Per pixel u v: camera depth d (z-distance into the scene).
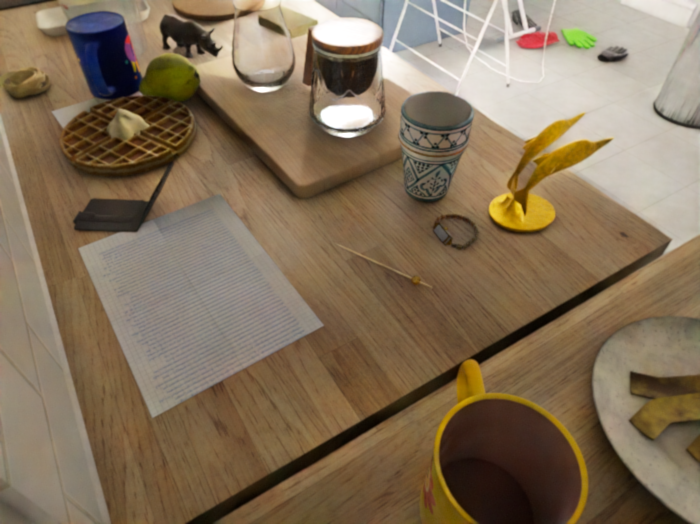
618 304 0.501
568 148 0.507
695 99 2.285
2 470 0.236
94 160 0.636
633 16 3.276
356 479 0.385
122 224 0.576
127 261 0.540
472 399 0.321
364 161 0.629
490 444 0.365
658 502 0.373
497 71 2.749
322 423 0.416
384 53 0.881
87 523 0.326
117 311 0.494
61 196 0.616
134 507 0.371
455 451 0.369
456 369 0.461
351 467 0.391
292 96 0.736
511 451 0.359
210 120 0.733
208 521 0.384
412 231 0.573
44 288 0.512
